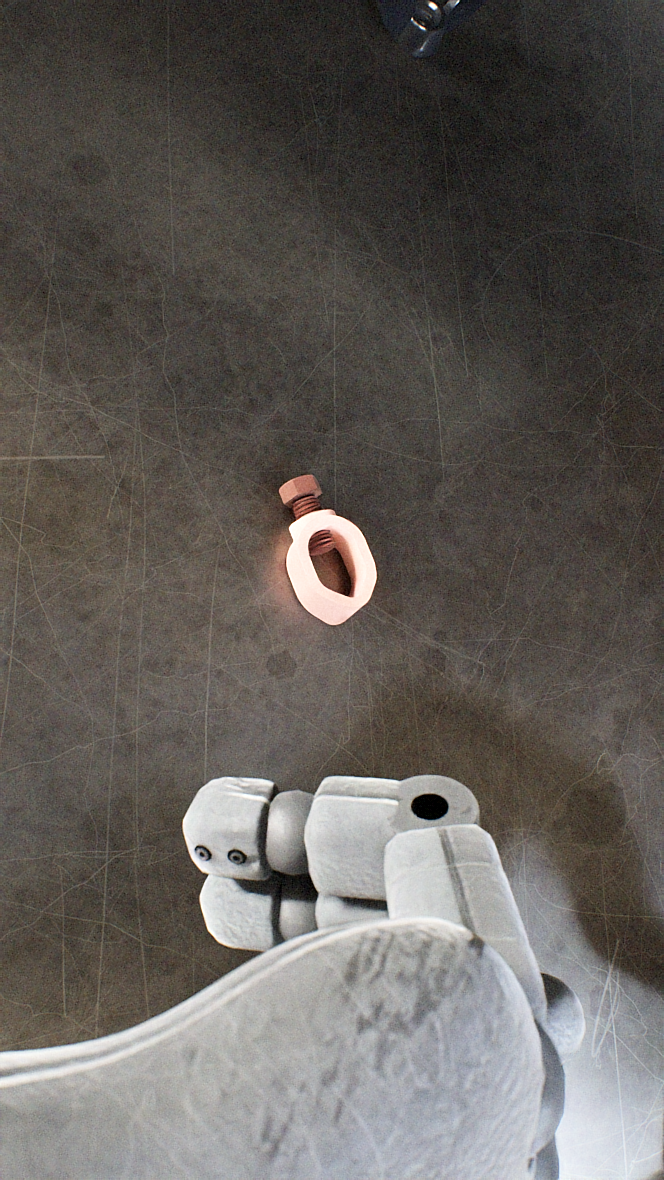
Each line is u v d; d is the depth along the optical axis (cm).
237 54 32.0
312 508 28.1
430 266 32.9
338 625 29.1
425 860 12.7
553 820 30.2
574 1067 28.8
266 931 15.3
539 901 29.5
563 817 30.3
